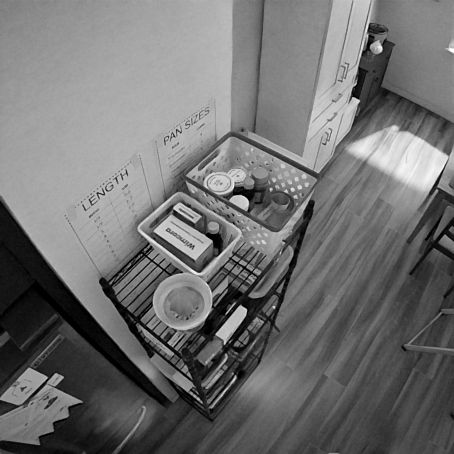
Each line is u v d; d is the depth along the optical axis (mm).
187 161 898
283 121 2522
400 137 3817
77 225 685
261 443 2055
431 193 3290
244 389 2273
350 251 2921
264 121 2643
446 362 2325
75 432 1104
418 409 2133
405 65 4011
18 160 497
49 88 477
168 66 659
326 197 3263
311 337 2491
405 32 3711
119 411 1366
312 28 1871
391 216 3143
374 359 2377
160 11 562
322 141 2880
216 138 953
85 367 939
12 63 405
